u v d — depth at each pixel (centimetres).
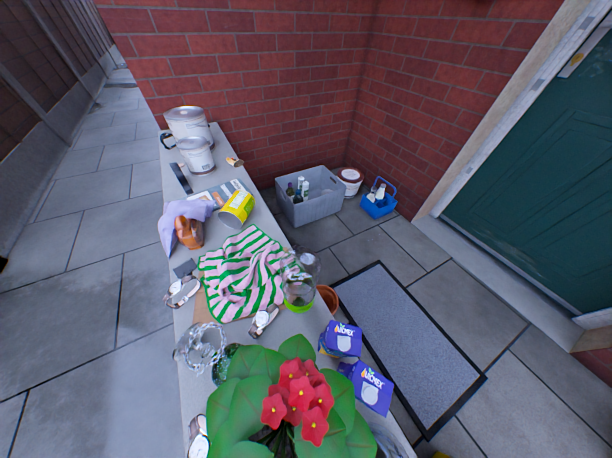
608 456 68.3
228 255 48.0
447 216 140.9
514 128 96.1
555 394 79.5
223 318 40.0
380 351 87.5
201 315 41.3
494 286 111.3
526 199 100.8
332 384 20.4
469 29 82.2
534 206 99.3
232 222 55.8
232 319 39.8
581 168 82.4
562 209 91.3
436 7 89.2
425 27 95.4
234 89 107.5
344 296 104.2
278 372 21.5
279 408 15.4
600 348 80.6
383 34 114.5
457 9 83.3
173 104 99.4
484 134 100.9
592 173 80.3
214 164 78.3
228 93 107.4
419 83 106.5
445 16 87.5
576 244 90.9
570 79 77.6
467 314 100.4
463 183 122.1
